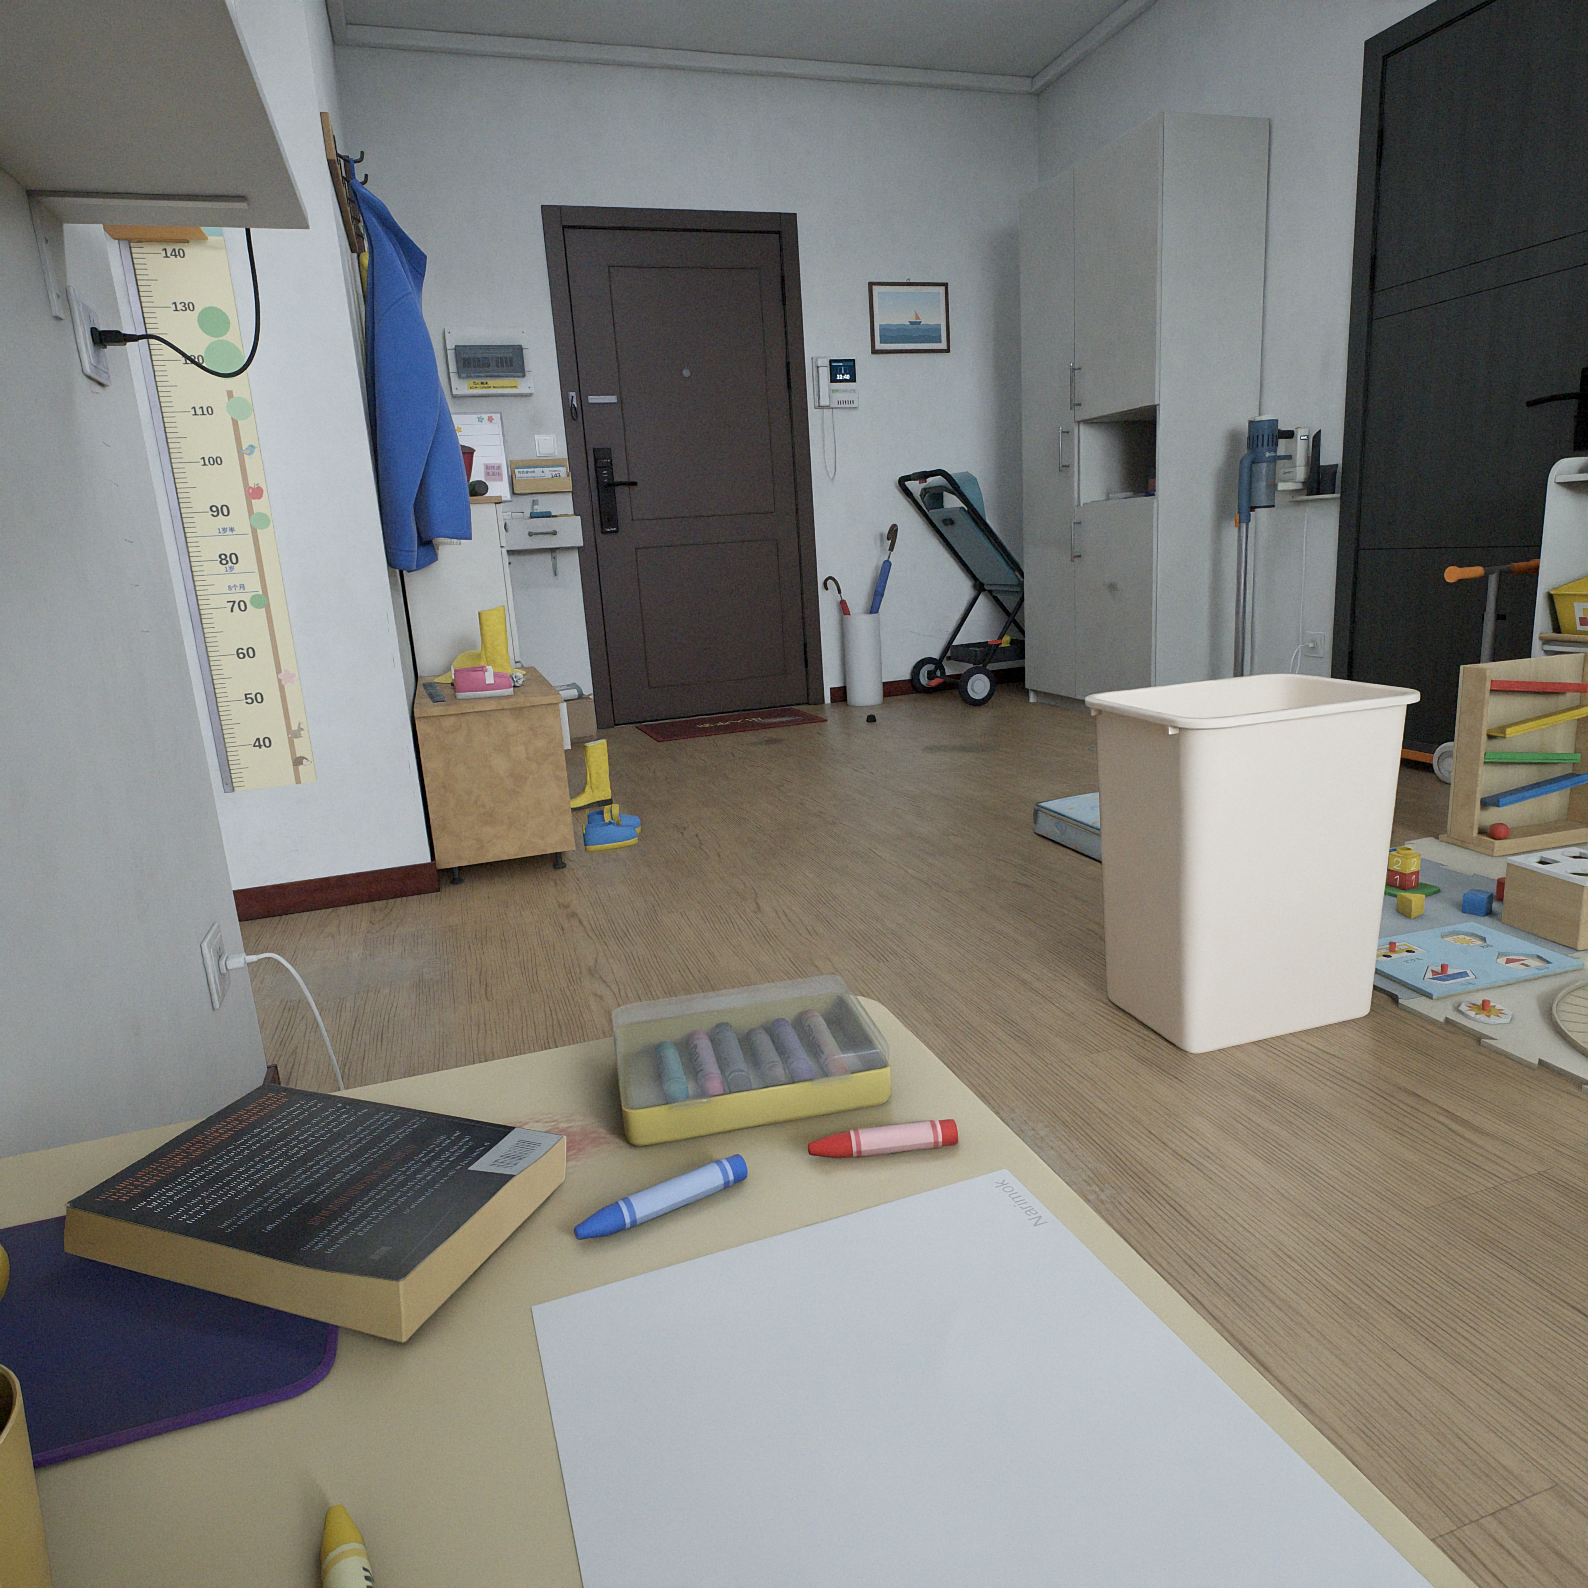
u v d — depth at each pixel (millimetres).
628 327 4483
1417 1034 1563
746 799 3275
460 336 4212
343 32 3869
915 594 5138
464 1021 1817
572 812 3253
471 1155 474
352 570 2357
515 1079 590
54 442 997
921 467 5019
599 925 2245
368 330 2379
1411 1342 990
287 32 2124
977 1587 289
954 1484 321
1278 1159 1283
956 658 5002
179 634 1367
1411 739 3393
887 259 4772
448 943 2196
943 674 5188
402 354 2326
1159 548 3786
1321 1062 1501
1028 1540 302
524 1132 492
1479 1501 829
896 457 4970
